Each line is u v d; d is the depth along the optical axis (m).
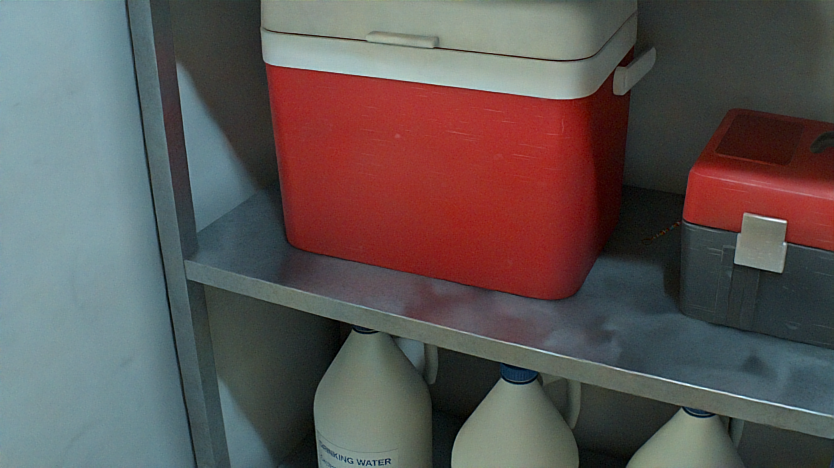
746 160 0.855
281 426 1.418
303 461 1.391
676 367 0.841
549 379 1.131
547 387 1.389
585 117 0.879
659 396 0.835
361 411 1.204
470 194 0.946
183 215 1.057
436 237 0.985
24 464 0.957
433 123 0.933
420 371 1.497
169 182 1.032
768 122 0.933
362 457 1.217
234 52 1.175
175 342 1.161
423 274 1.011
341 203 1.023
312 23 0.951
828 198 0.794
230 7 1.153
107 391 1.061
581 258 0.952
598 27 0.862
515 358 0.897
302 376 1.450
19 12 0.868
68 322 0.991
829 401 0.775
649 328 0.901
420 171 0.962
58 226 0.959
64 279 0.977
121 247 1.049
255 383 1.336
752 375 0.820
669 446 1.036
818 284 0.824
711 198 0.850
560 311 0.939
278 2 0.961
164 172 1.030
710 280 0.881
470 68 0.890
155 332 1.124
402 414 1.212
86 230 0.996
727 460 1.023
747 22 1.061
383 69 0.933
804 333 0.850
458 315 0.943
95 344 1.033
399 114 0.947
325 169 1.015
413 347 1.485
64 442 1.008
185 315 1.101
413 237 0.998
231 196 1.218
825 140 0.854
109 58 0.986
